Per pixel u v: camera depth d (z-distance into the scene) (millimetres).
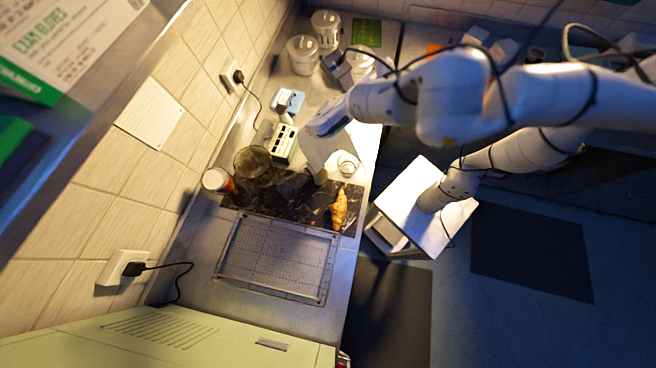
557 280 1619
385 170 1923
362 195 894
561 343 1476
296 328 719
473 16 1212
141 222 622
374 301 1537
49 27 269
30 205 245
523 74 228
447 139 238
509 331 1494
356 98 354
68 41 287
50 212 428
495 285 1600
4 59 242
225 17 769
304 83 1113
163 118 615
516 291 1588
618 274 1650
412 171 974
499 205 1825
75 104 290
